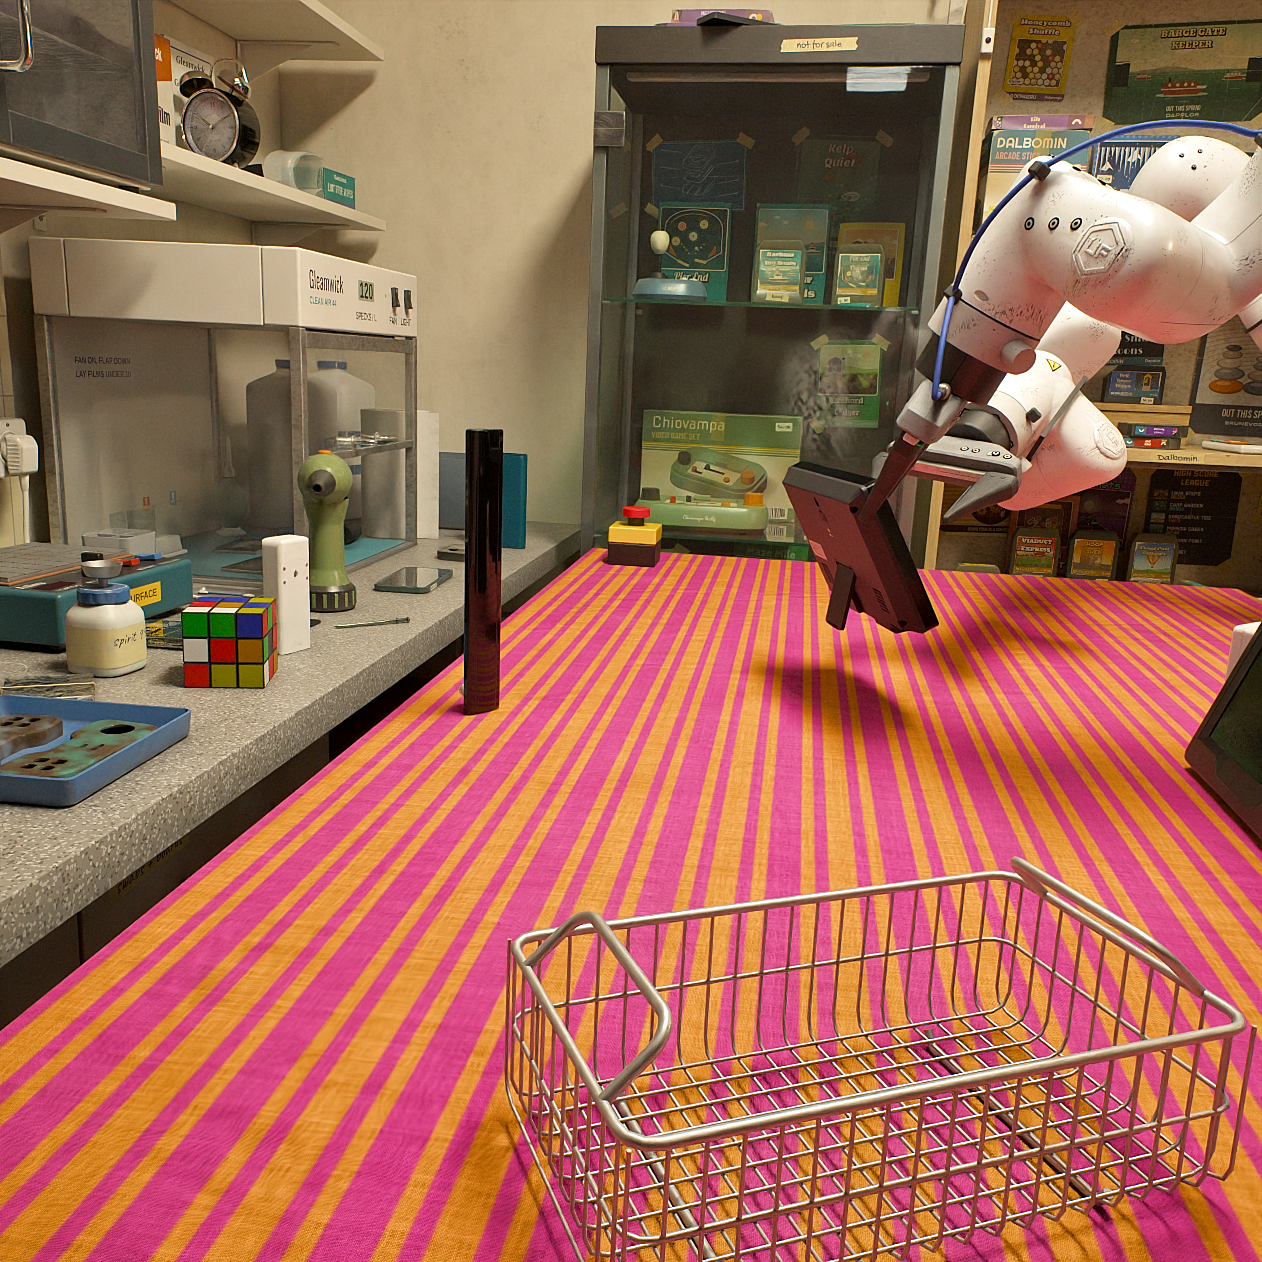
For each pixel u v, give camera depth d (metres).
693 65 1.758
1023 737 0.946
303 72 2.230
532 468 2.323
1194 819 0.784
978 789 0.821
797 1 2.068
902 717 0.986
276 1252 0.376
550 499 2.330
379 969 0.547
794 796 0.791
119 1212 0.391
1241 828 0.772
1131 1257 0.391
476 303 2.270
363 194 2.261
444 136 2.213
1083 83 1.996
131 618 1.122
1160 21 1.960
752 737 0.914
